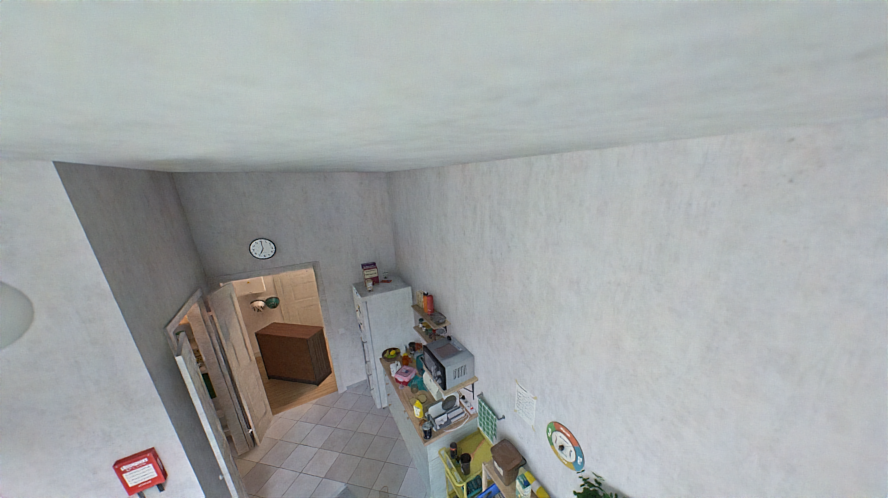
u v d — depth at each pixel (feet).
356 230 12.558
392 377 10.797
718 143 2.938
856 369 2.442
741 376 3.130
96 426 5.445
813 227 2.501
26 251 4.490
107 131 2.136
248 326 16.420
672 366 3.734
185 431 6.572
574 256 4.755
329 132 2.340
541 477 6.751
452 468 8.714
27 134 2.203
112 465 5.720
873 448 2.442
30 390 4.871
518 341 6.539
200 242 9.752
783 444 2.936
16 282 4.511
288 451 11.015
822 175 2.407
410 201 10.786
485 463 7.386
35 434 5.030
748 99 1.540
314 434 11.740
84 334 5.060
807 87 1.345
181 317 7.451
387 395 12.388
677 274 3.485
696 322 3.406
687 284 3.413
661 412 3.974
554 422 5.946
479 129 2.319
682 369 3.636
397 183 11.674
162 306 6.740
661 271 3.636
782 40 0.870
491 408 8.269
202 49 0.865
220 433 7.615
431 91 1.309
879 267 2.251
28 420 4.943
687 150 3.172
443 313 10.038
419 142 3.043
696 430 3.627
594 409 4.991
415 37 0.814
